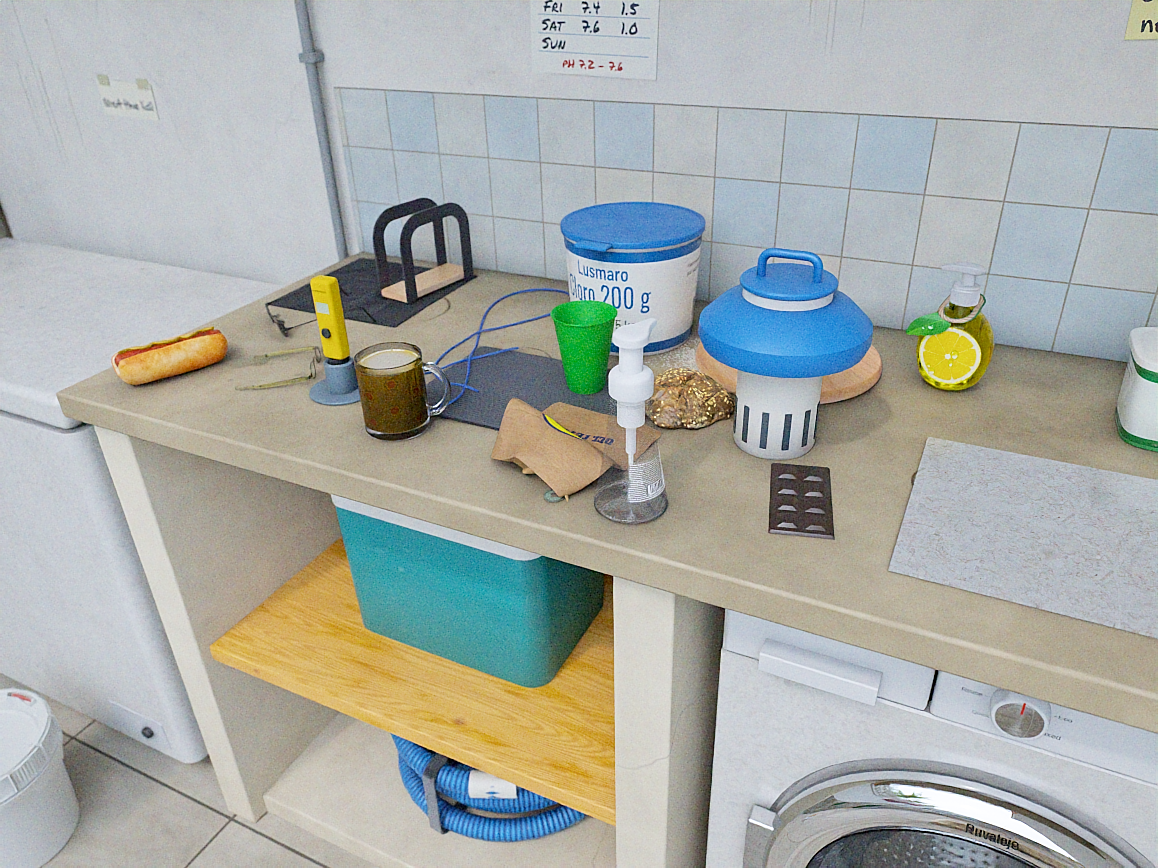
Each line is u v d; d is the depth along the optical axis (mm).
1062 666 703
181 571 1346
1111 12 1020
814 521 871
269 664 1388
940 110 1146
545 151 1420
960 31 1095
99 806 1672
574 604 1352
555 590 1269
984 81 1109
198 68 1680
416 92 1478
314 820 1576
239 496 1424
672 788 1055
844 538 858
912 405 1090
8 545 1601
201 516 1360
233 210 1814
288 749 1671
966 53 1103
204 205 1846
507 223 1517
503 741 1241
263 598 1523
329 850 1577
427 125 1498
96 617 1574
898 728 911
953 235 1201
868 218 1241
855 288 1296
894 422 1055
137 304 1622
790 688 953
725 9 1207
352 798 1612
